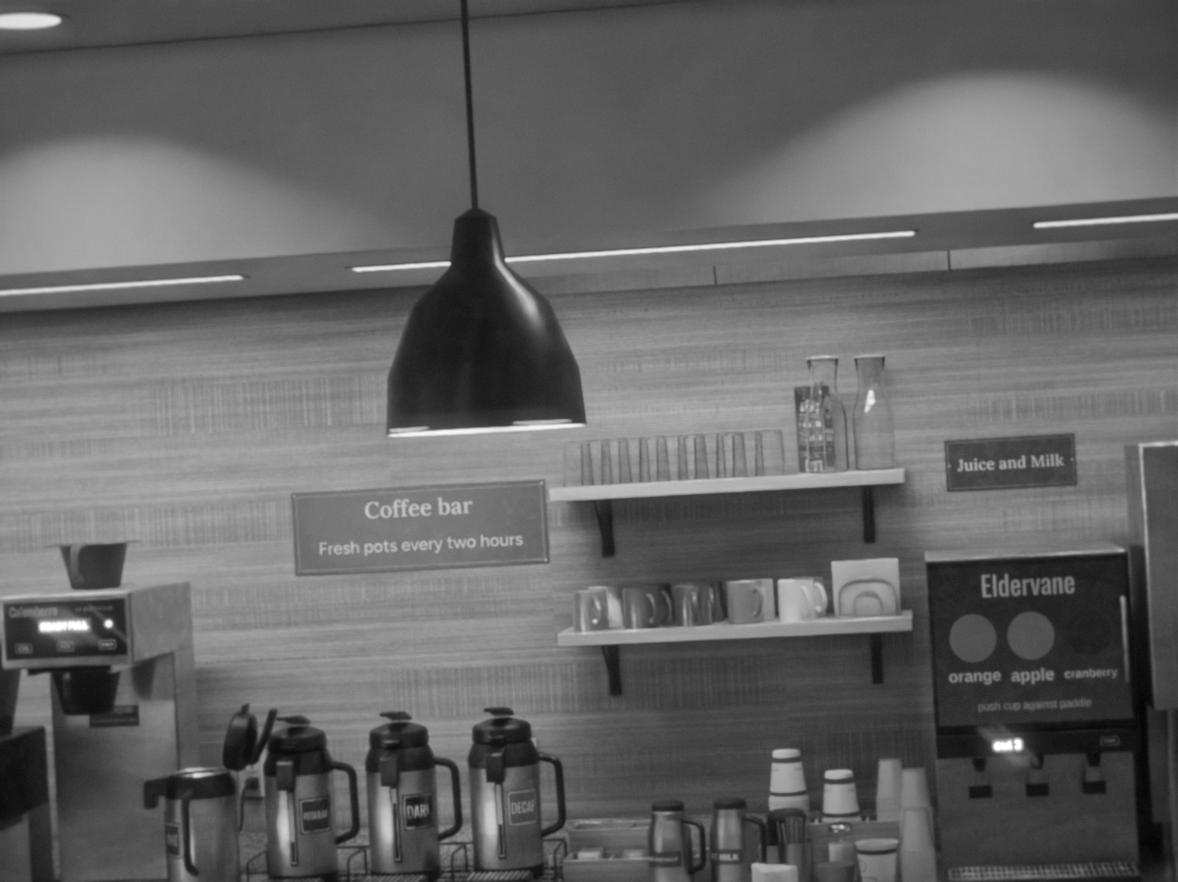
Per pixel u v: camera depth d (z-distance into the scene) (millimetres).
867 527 5873
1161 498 5260
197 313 6128
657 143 4983
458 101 5033
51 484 6174
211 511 6123
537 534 6019
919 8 4918
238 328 6115
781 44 4952
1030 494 5876
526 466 6026
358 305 6078
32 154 5144
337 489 6084
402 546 6061
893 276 5917
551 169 5009
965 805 5478
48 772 6173
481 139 5027
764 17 4956
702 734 5971
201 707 6125
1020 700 5290
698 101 4972
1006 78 4897
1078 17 4880
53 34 4963
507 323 2542
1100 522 5855
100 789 5826
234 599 6115
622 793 5995
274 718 5631
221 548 6119
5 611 5540
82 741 5831
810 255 5793
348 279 5754
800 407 5824
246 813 6110
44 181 5141
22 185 5146
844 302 5931
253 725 5612
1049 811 5455
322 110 5068
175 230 5106
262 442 6107
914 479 5910
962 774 5478
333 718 6084
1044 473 5869
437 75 5039
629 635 5707
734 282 5963
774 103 4954
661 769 5983
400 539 6061
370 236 5055
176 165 5106
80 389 6165
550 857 5893
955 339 5898
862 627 5641
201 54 5100
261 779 6100
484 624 6038
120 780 5820
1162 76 4860
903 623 5629
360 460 6077
